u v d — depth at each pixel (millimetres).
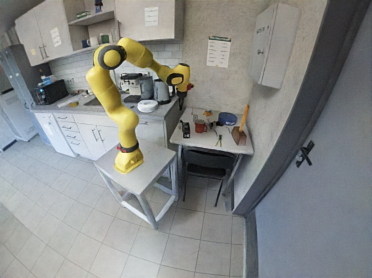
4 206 1010
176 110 1390
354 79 305
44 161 1723
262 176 889
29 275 614
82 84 1592
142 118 1071
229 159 956
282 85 667
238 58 1131
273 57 586
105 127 1271
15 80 1151
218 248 1063
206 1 843
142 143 1061
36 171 1543
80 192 1406
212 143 1057
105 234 1085
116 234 1104
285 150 714
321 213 414
